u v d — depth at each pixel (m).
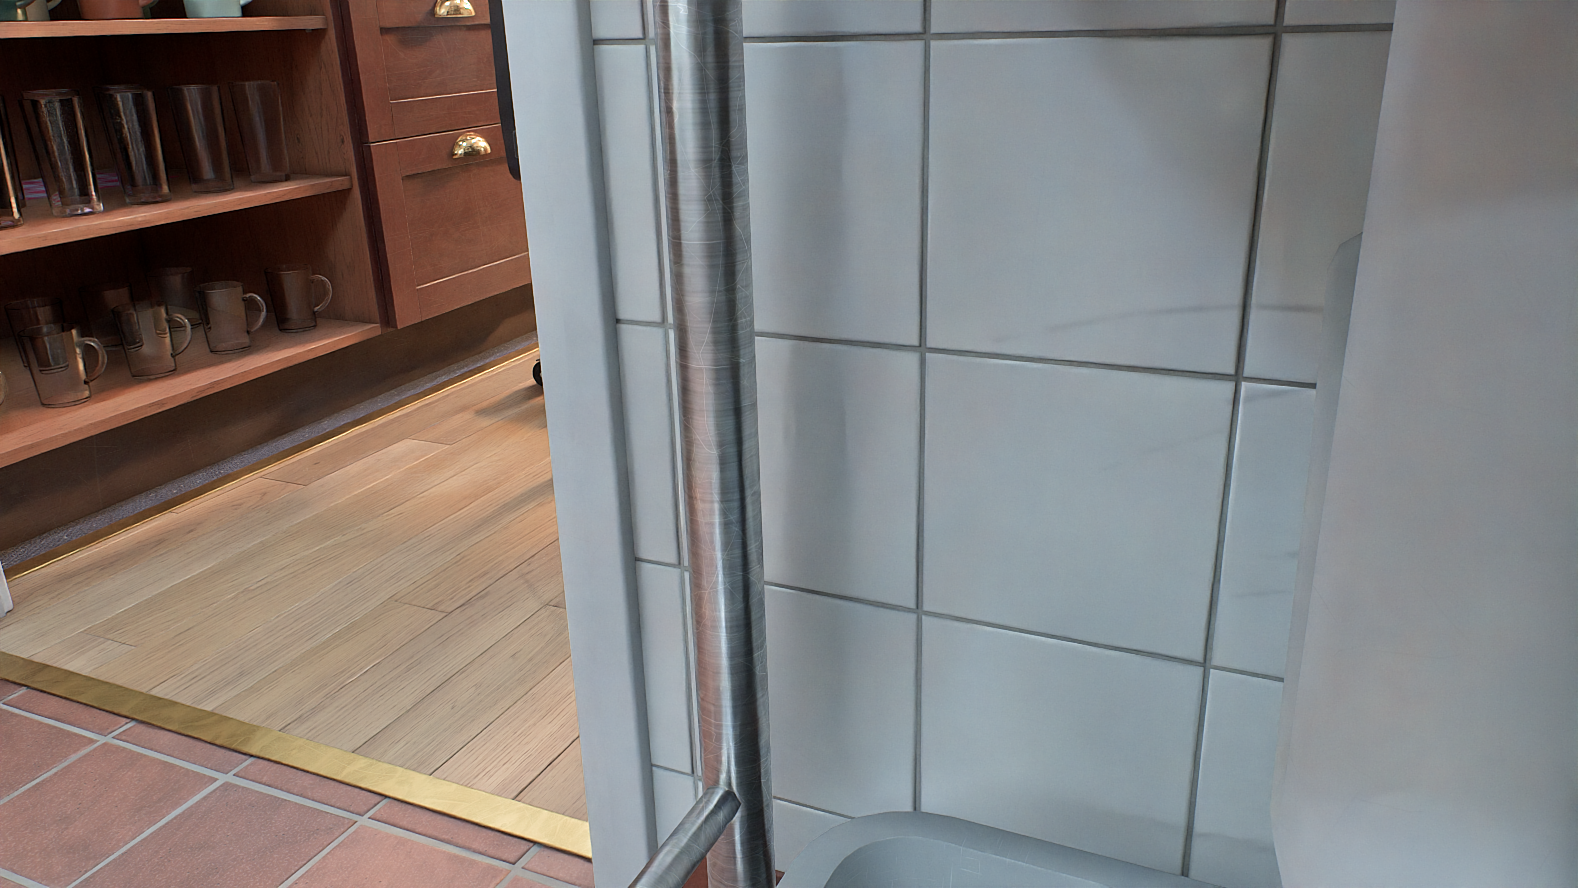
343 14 1.865
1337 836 0.148
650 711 0.773
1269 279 0.527
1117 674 0.623
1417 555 0.131
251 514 1.605
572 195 0.650
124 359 1.852
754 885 0.670
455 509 1.601
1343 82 0.490
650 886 0.576
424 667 1.214
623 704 0.762
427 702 1.152
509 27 0.635
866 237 0.601
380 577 1.413
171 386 1.708
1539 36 0.110
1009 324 0.584
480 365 2.258
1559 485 0.120
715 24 0.510
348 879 0.920
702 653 0.622
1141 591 0.602
